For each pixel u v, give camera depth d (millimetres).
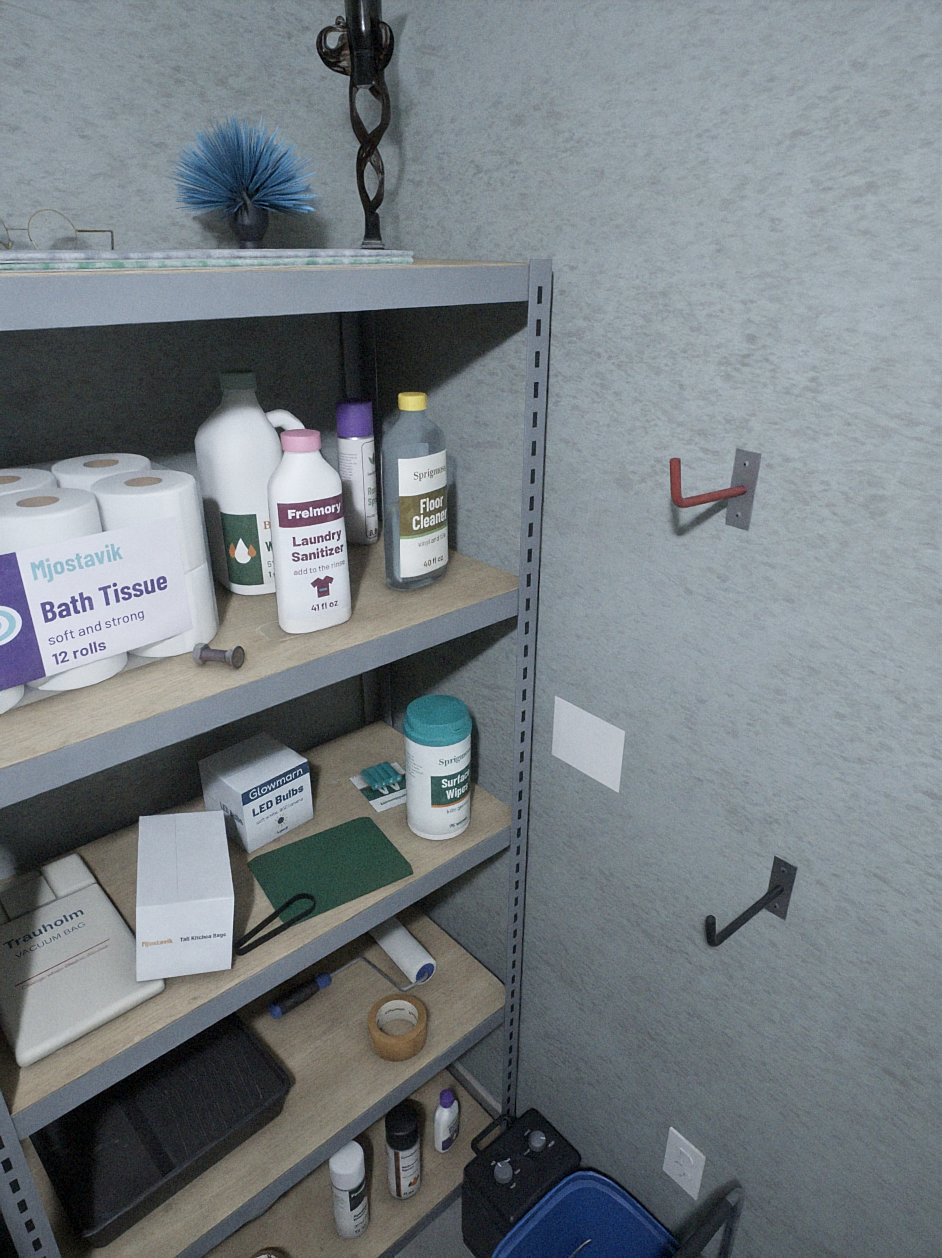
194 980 1086
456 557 1302
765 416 912
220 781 1296
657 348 990
